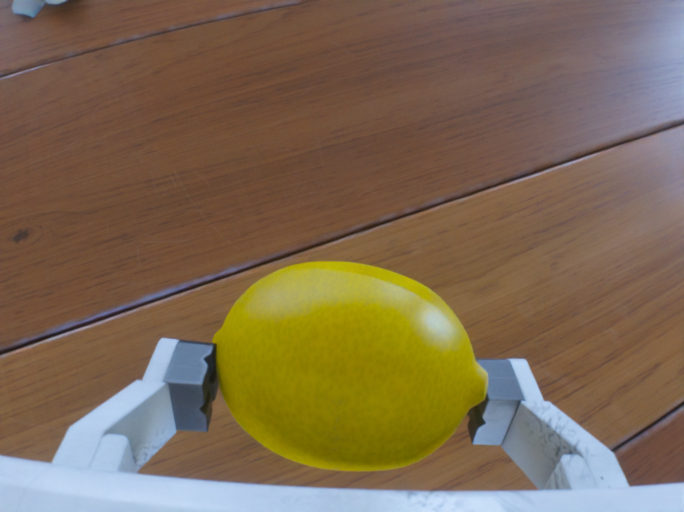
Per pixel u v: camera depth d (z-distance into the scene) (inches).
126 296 10.44
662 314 11.91
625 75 15.56
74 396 9.43
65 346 9.81
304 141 12.71
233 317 4.82
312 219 11.79
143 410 4.28
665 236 12.95
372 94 13.67
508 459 9.99
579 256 12.30
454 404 4.32
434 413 4.19
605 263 12.32
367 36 14.64
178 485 3.28
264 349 4.35
